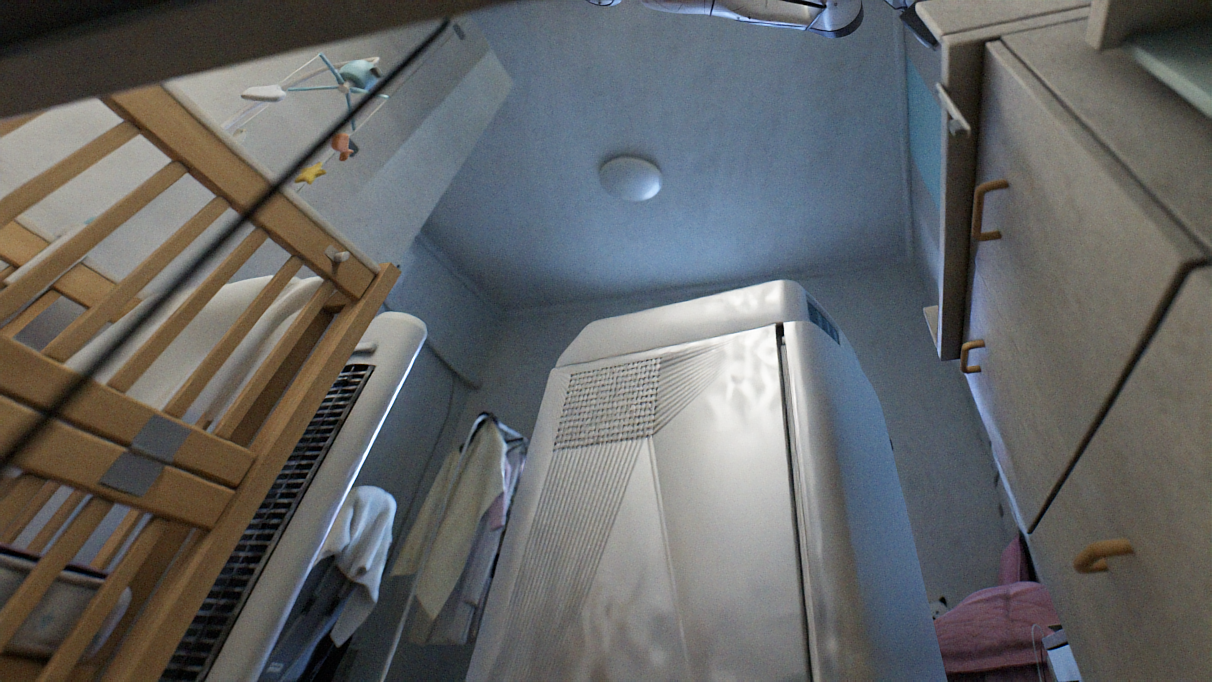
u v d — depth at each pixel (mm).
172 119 594
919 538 2569
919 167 3021
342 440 767
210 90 1150
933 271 3262
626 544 670
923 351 3378
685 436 762
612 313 4206
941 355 913
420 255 3701
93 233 500
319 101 1430
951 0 574
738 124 3112
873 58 2834
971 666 1215
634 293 4259
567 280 4126
